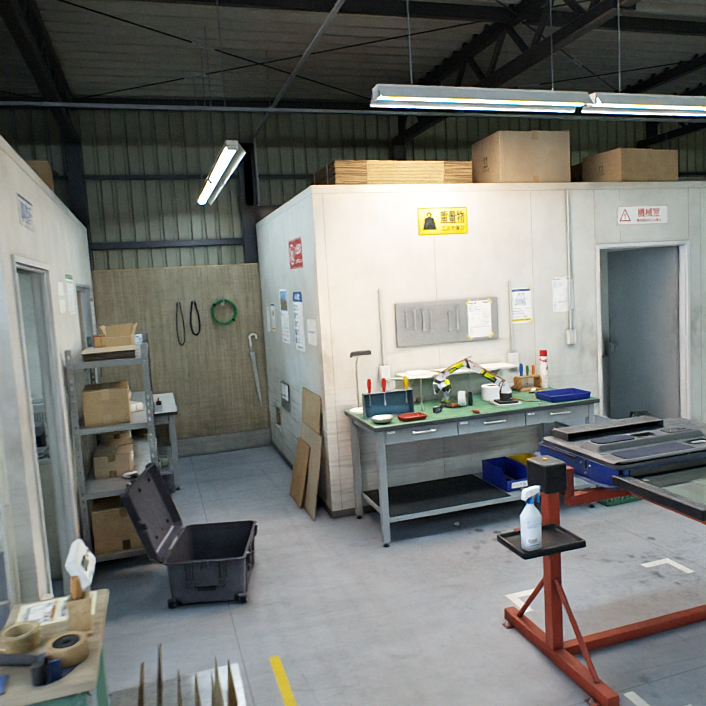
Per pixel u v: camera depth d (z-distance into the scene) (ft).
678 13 17.971
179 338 22.976
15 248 9.561
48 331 12.367
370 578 12.847
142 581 13.329
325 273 15.726
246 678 9.774
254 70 20.273
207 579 12.086
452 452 17.166
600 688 8.744
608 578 12.255
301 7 14.919
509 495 15.281
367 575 12.988
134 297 22.407
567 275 17.848
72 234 17.343
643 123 28.980
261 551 14.498
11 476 8.840
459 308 16.836
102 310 22.120
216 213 23.573
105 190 22.316
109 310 22.189
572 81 23.836
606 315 23.432
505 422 14.988
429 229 16.471
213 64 19.357
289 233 18.241
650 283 20.350
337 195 15.670
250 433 24.021
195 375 23.245
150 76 20.015
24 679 5.619
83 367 13.390
